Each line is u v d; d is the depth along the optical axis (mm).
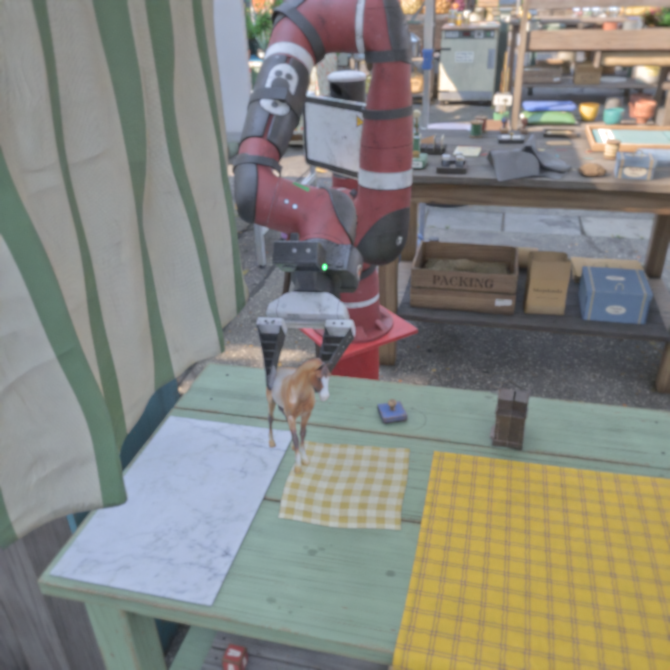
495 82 7709
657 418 1253
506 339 2840
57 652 1400
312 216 1033
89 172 628
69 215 594
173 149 763
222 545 1008
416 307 2600
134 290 717
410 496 1091
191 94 812
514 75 9249
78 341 569
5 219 512
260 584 945
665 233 2733
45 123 551
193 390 1387
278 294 3301
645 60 4972
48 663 1432
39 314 550
